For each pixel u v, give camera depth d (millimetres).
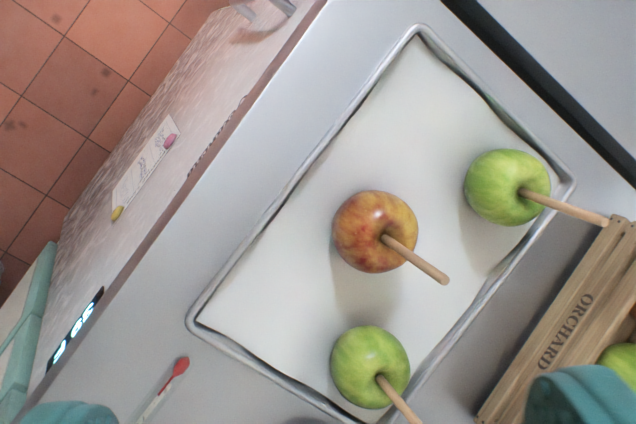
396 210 522
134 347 551
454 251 624
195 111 807
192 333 543
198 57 1070
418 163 588
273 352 582
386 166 578
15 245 1361
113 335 543
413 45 552
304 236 570
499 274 633
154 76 1364
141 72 1354
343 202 574
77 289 759
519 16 587
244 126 534
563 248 670
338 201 572
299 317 589
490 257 637
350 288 598
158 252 537
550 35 602
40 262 1169
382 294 610
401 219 522
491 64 591
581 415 85
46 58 1291
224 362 581
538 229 630
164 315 553
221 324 562
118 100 1353
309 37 532
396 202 530
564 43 609
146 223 665
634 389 654
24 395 723
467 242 626
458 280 633
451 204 609
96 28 1306
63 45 1295
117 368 551
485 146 604
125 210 803
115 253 703
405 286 616
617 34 625
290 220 562
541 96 681
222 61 859
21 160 1324
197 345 569
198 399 582
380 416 637
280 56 548
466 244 626
